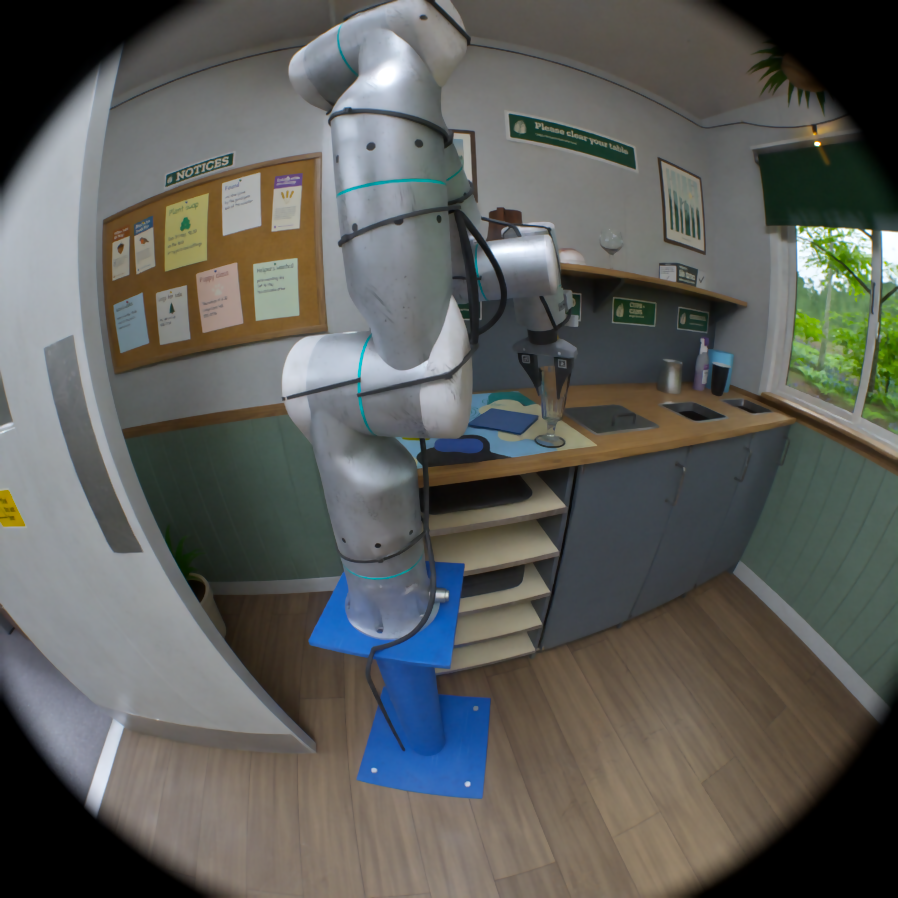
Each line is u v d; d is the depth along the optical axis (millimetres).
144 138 568
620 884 278
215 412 1094
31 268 174
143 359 929
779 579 1049
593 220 1106
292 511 1314
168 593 418
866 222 381
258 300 980
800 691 614
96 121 136
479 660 1072
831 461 805
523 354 704
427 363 311
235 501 1240
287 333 1045
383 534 400
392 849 468
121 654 441
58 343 235
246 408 1118
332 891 304
